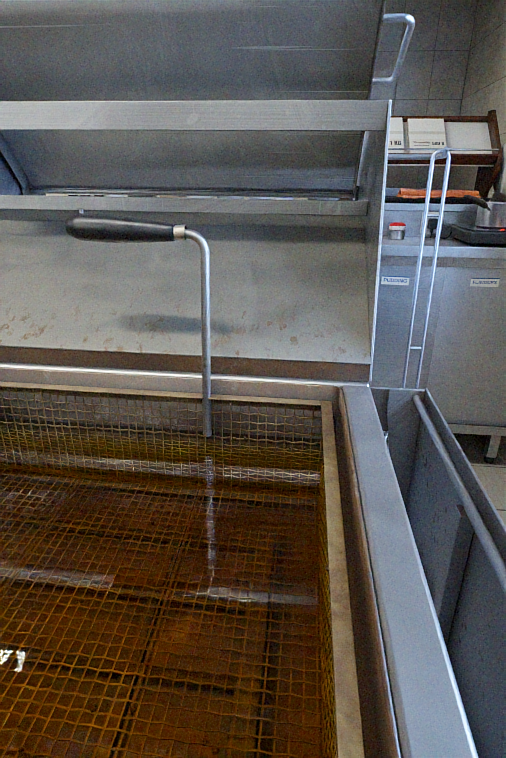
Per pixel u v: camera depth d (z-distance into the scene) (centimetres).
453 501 42.1
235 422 56.0
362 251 64.4
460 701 21.4
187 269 64.3
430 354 187.1
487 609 33.8
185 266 64.6
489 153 196.3
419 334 184.6
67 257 66.9
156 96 68.4
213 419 56.2
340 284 61.2
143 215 76.1
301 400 54.1
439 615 40.5
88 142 76.4
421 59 287.9
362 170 73.6
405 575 28.1
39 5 59.1
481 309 180.4
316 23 58.0
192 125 54.8
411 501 56.9
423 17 280.2
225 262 64.6
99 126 55.9
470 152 197.2
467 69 285.9
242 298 60.8
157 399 56.4
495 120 196.8
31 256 67.4
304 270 63.0
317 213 65.5
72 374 57.6
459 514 36.8
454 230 186.3
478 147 198.1
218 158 76.9
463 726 20.3
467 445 218.6
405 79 292.7
